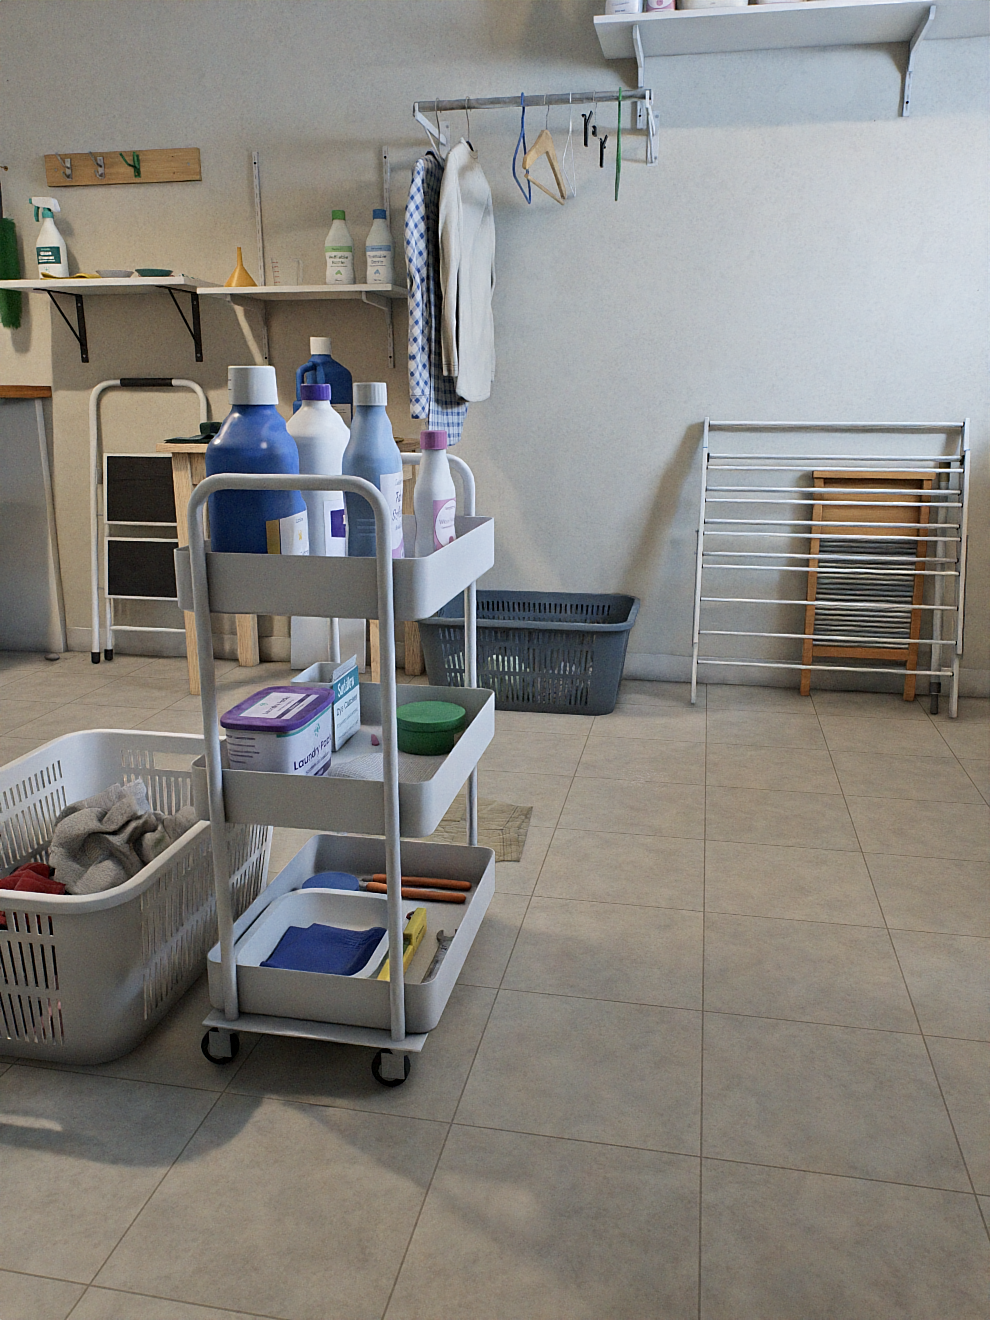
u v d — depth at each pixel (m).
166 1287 1.050
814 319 2.909
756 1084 1.357
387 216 3.051
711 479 3.071
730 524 3.093
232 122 3.082
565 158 2.930
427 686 1.672
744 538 3.095
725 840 2.094
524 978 1.602
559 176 2.794
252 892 1.777
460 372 2.668
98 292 3.225
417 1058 1.410
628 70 2.843
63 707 2.978
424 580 1.200
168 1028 1.477
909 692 3.017
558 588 3.243
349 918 1.600
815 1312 1.021
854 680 3.126
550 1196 1.168
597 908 1.819
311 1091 1.344
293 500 1.303
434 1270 1.070
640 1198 1.165
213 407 3.313
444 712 1.591
